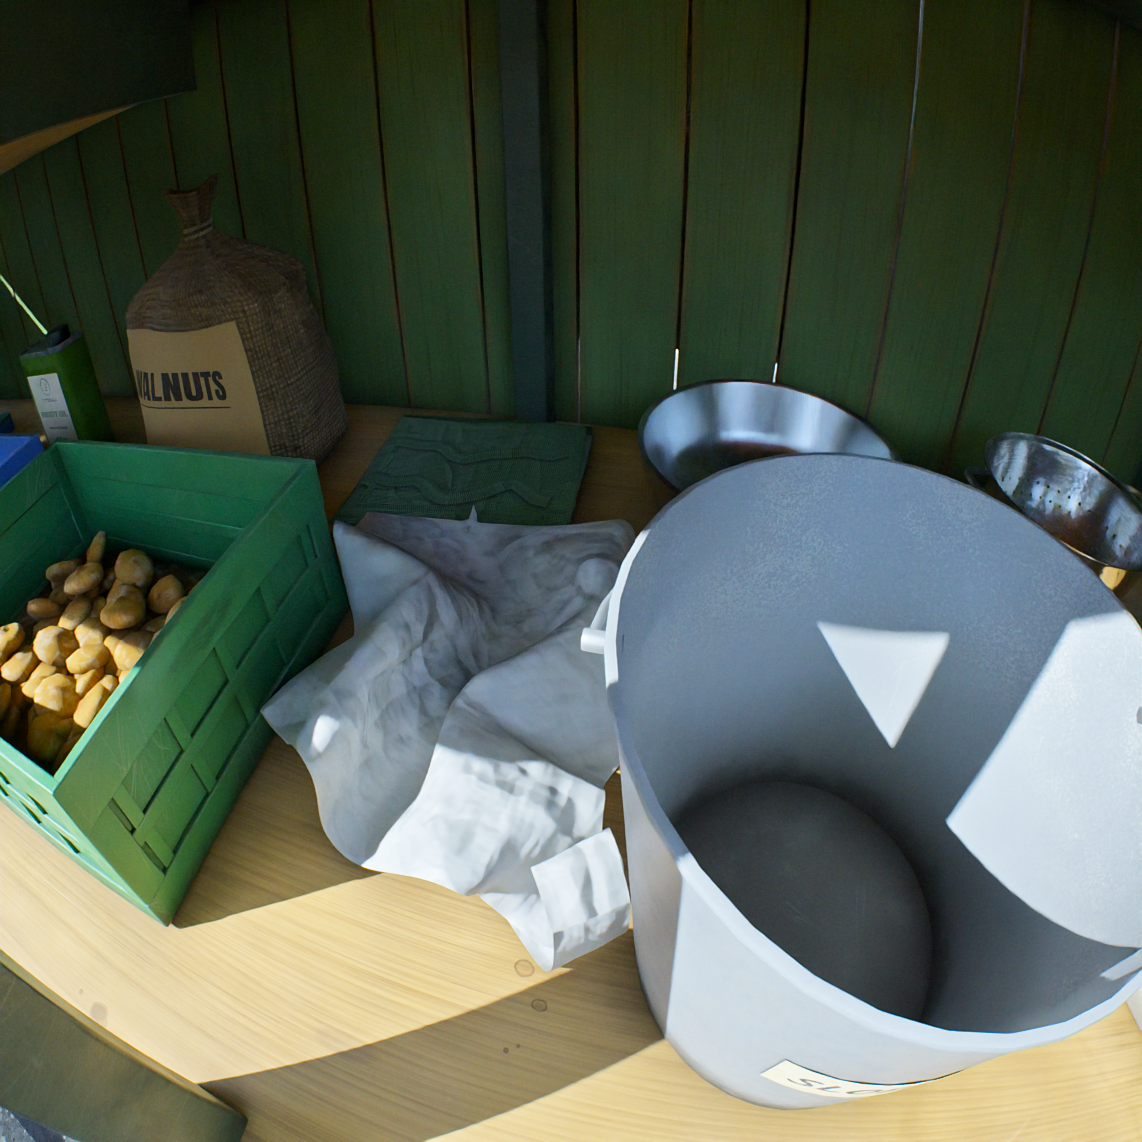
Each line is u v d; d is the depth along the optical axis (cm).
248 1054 24.9
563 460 62.6
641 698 25.4
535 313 63.0
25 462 49.8
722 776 35.9
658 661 26.6
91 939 28.0
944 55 41.3
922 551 27.4
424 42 53.3
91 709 34.5
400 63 55.0
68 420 68.0
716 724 33.2
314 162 63.0
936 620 28.1
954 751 28.4
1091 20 32.7
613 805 36.9
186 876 31.1
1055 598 22.2
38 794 23.2
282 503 39.0
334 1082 24.5
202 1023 25.7
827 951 28.6
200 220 52.5
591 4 48.2
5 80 23.3
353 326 74.2
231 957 28.9
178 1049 24.4
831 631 31.3
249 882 32.5
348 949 30.0
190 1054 24.3
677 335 66.9
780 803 35.8
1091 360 50.9
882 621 30.0
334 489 64.0
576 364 70.2
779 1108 22.6
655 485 49.3
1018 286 50.4
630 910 31.9
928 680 29.2
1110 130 37.7
